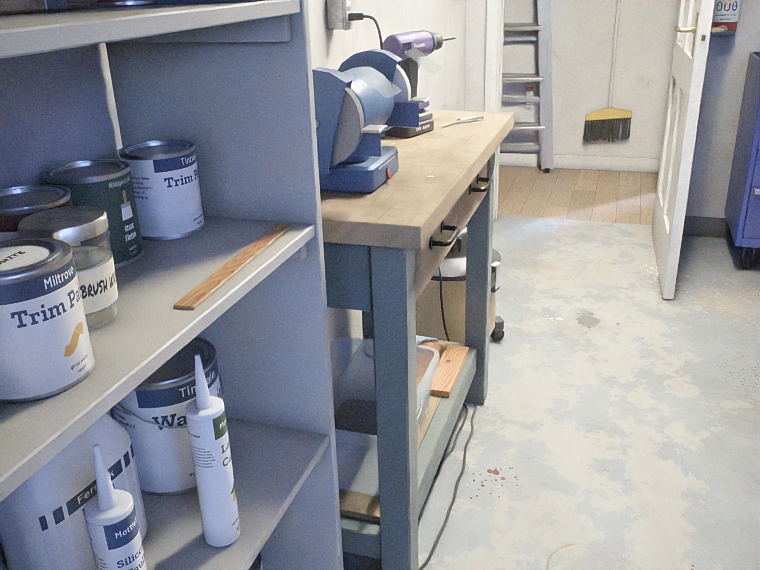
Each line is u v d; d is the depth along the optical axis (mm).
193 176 1073
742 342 2597
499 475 1963
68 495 888
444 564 1676
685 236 3609
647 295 2987
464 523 1798
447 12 3198
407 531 1463
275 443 1244
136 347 761
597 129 4689
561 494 1884
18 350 648
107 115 1150
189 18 749
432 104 3098
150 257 1005
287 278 1170
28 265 642
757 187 2998
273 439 1255
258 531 1049
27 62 986
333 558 1375
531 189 4452
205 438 952
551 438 2108
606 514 1811
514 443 2092
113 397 688
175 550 1020
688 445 2057
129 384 710
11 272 631
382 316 1292
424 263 1404
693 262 3296
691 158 2704
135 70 1114
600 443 2079
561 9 4536
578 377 2414
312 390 1240
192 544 1029
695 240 3553
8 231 807
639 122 4642
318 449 1226
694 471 1952
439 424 1842
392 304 1277
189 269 959
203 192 1158
